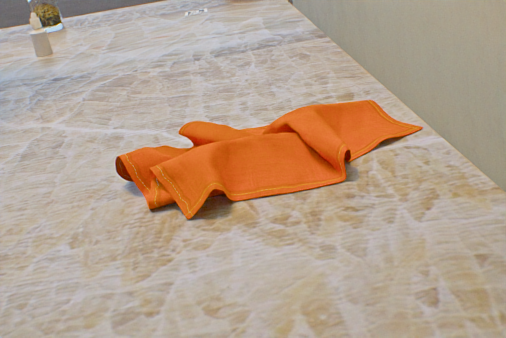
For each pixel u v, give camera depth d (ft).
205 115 2.175
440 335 0.975
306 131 1.611
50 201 1.706
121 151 1.979
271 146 1.603
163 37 3.639
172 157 1.638
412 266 1.152
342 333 1.015
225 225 1.415
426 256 1.174
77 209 1.629
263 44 3.044
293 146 1.612
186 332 1.084
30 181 1.868
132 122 2.239
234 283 1.196
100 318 1.165
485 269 1.110
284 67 2.588
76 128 2.281
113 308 1.188
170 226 1.455
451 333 0.975
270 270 1.216
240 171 1.559
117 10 5.010
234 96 2.327
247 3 4.275
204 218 1.463
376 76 3.850
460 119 2.524
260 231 1.363
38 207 1.682
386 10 3.351
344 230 1.309
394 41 3.299
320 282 1.153
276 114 2.060
